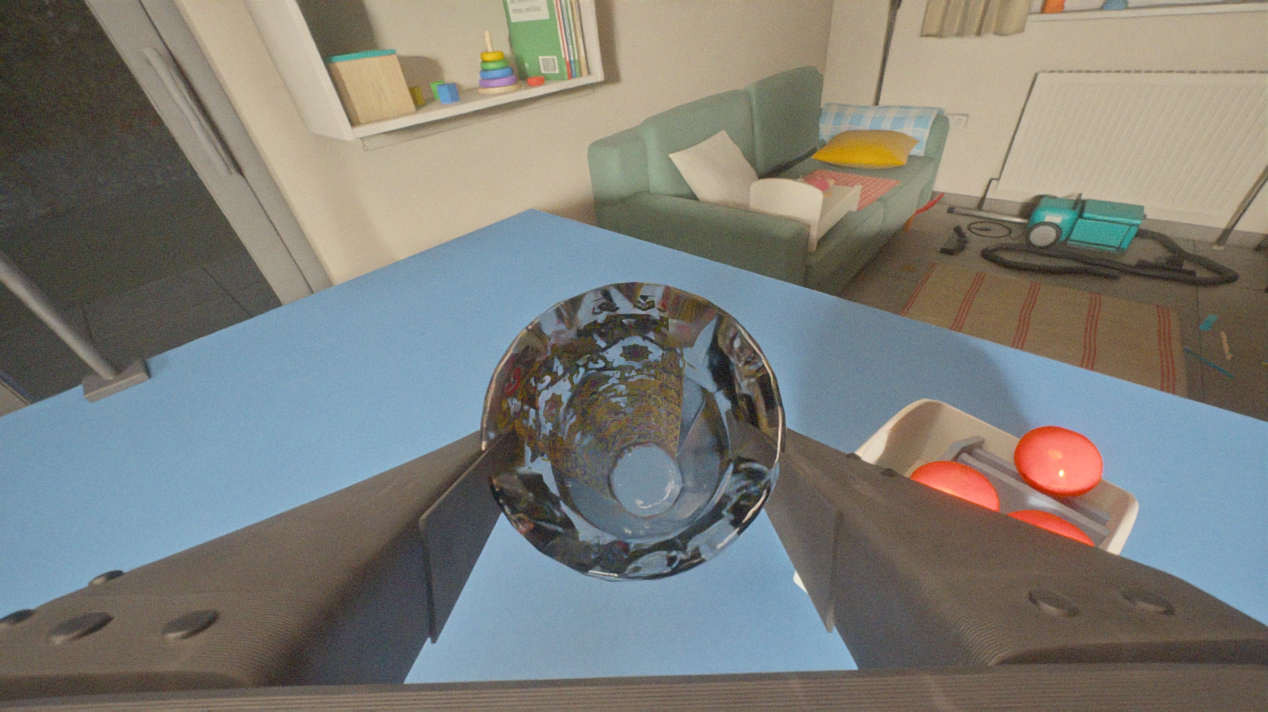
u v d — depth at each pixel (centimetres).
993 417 43.6
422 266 82.0
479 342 61.2
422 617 8.1
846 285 224.1
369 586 6.6
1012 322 189.0
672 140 172.6
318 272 128.2
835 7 277.3
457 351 60.0
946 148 277.4
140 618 5.3
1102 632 5.1
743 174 182.8
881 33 269.5
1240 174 203.9
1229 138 200.8
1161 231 236.2
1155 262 213.5
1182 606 5.5
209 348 65.9
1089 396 44.7
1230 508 34.7
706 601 32.6
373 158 123.6
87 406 57.3
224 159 107.3
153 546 40.2
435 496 9.0
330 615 5.8
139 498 44.7
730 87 229.3
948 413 36.3
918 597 6.2
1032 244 236.5
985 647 5.1
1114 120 219.6
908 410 31.3
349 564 6.5
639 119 190.9
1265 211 212.3
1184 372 158.3
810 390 48.6
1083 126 227.2
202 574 6.2
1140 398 43.9
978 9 235.1
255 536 7.2
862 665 7.6
